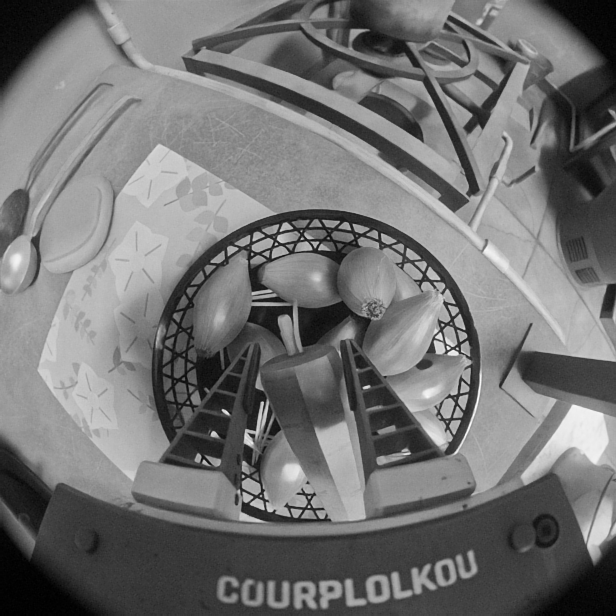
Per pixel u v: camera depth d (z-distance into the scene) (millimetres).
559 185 899
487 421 222
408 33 281
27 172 223
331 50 314
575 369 156
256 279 219
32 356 213
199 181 224
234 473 63
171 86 231
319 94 317
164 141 228
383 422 78
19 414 207
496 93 514
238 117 230
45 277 218
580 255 761
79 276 218
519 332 227
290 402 87
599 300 879
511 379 219
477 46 332
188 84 232
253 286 219
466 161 304
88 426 210
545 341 222
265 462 180
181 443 65
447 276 178
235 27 324
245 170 227
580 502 218
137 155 226
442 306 226
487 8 458
